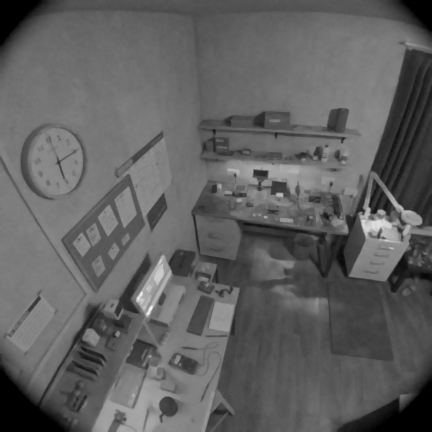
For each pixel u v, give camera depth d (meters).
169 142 1.898
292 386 1.873
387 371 1.866
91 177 1.127
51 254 0.940
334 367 1.962
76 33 0.889
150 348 1.402
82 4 0.748
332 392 1.801
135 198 1.509
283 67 2.085
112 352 1.072
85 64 0.976
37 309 0.879
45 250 0.909
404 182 2.356
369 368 1.914
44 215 0.891
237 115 2.438
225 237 2.707
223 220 2.552
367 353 2.014
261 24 1.914
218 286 1.830
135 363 1.334
